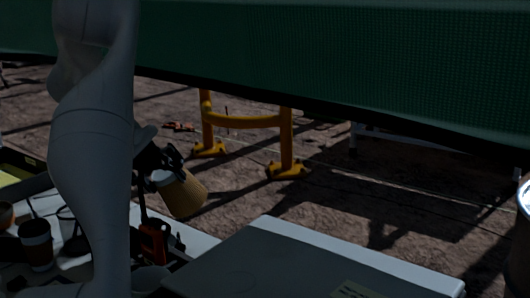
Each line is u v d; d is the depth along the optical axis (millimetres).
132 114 604
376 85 901
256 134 4119
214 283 785
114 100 576
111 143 546
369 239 2560
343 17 898
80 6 639
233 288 772
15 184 1417
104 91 574
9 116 4936
